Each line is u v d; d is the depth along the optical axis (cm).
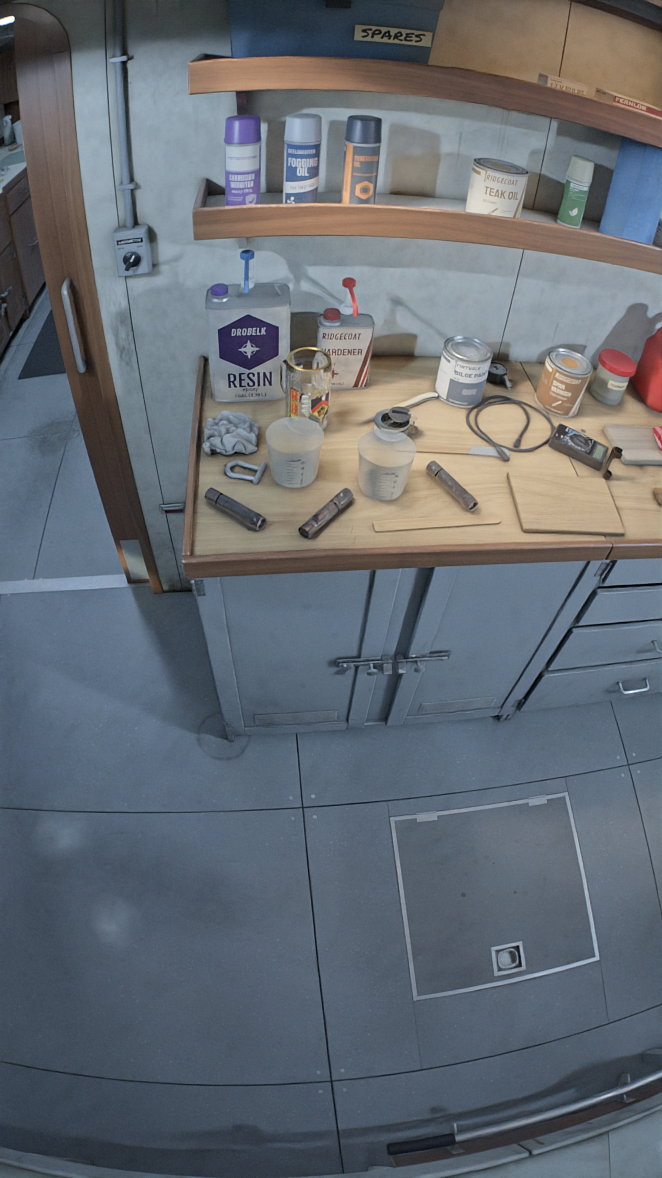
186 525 109.8
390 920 157.3
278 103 91.1
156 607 211.7
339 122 95.8
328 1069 130.6
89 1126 111.6
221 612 126.2
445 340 129.9
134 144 94.0
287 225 95.8
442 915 158.3
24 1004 131.8
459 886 163.4
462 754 187.3
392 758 185.8
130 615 209.3
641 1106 79.5
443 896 161.6
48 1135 106.8
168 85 84.3
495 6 72.3
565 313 137.2
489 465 125.1
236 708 162.8
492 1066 130.9
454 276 128.3
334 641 140.7
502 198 97.7
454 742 189.5
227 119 84.4
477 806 177.6
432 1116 121.8
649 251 100.6
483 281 129.6
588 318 138.3
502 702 179.1
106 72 79.0
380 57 72.0
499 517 116.5
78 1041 128.0
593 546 112.7
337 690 160.8
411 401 133.4
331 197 106.8
